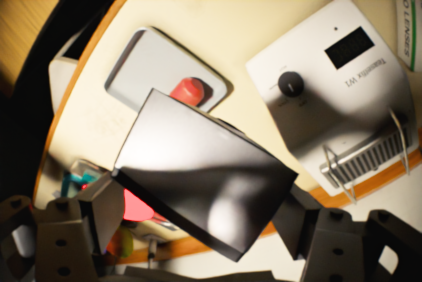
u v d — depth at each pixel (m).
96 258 1.293
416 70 0.213
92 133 0.427
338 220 0.061
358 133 0.225
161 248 0.824
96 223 0.070
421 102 0.299
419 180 0.312
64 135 0.439
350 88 0.209
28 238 0.051
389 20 0.218
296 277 0.422
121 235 0.667
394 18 0.212
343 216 0.063
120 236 0.662
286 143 0.256
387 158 0.231
